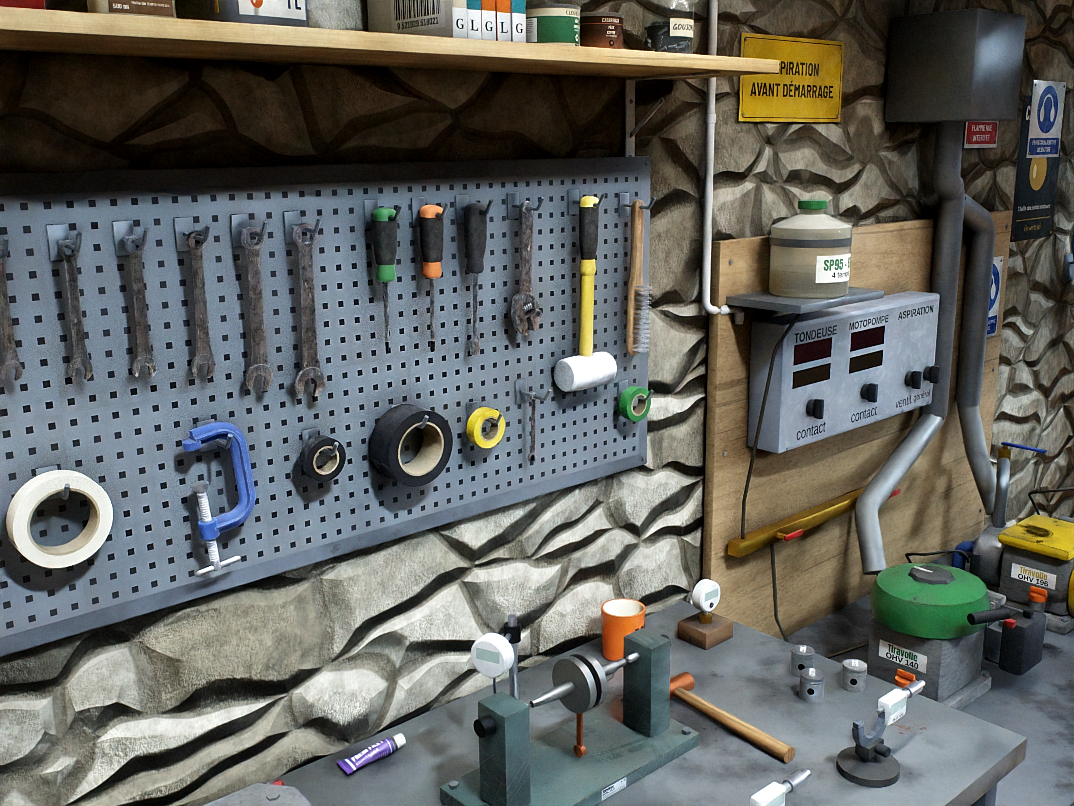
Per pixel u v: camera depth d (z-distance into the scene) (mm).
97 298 1260
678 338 2011
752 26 1999
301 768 1587
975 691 2097
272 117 1389
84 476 1247
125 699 1392
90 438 1283
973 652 2083
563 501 1878
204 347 1329
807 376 2118
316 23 1408
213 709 1481
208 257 1343
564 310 1772
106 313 1270
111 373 1286
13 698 1294
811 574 2409
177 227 1306
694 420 2085
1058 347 3188
